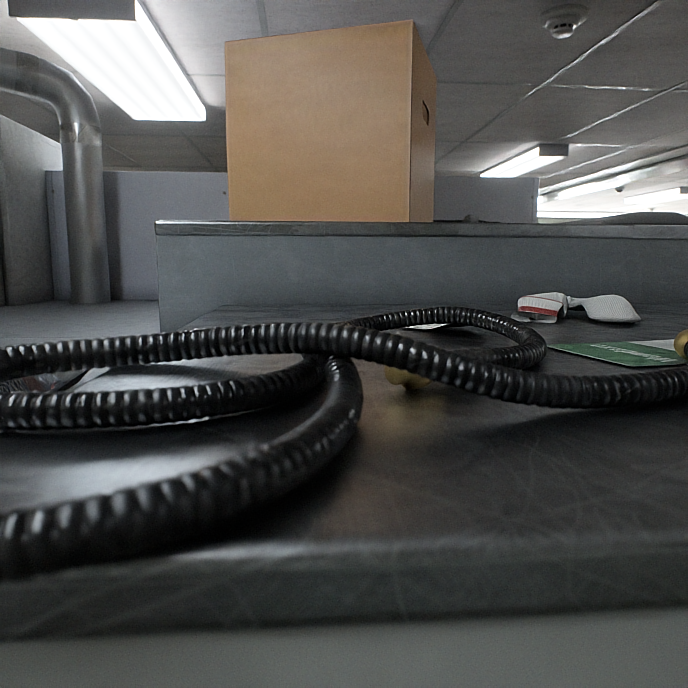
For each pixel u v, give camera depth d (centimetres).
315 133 98.7
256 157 102.4
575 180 536.6
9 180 142.2
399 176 95.7
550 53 212.0
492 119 312.1
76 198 148.8
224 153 413.3
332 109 97.3
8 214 141.6
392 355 24.8
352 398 21.6
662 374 26.3
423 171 109.0
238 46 100.5
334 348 25.8
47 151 168.6
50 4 159.7
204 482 13.5
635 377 25.7
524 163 404.4
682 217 97.5
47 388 37.3
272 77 99.5
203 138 362.9
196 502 13.2
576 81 245.1
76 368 26.5
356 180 97.9
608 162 445.6
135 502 12.5
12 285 144.2
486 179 172.9
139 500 12.6
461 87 254.6
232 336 27.2
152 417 22.3
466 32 193.0
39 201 158.7
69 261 153.6
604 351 41.4
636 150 396.4
